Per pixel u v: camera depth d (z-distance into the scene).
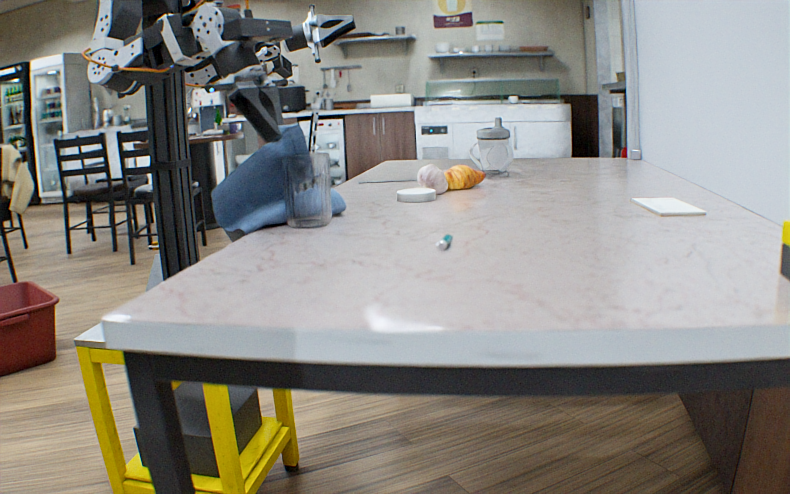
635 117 1.680
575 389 0.464
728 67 0.925
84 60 7.164
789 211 0.726
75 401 1.885
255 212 0.905
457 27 6.501
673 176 1.298
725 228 0.755
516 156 6.022
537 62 6.450
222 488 1.185
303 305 0.533
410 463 1.535
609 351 0.443
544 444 1.579
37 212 6.613
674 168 1.329
